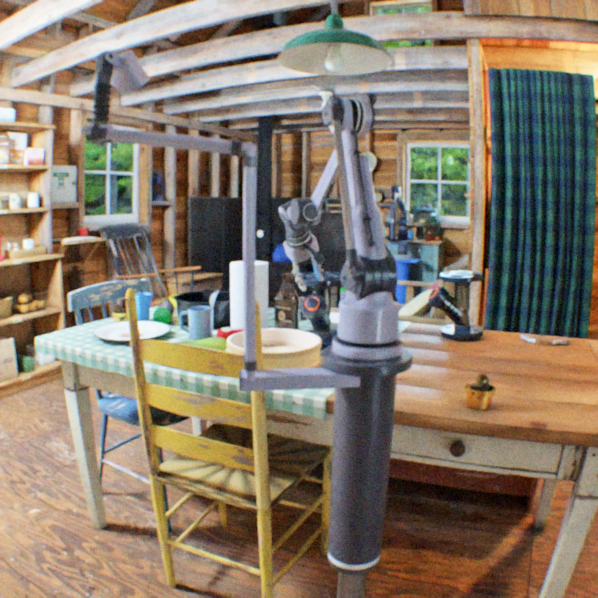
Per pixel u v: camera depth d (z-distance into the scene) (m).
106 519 1.691
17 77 2.926
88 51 2.590
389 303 0.876
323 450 1.502
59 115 3.628
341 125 0.903
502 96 2.306
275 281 5.194
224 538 1.692
